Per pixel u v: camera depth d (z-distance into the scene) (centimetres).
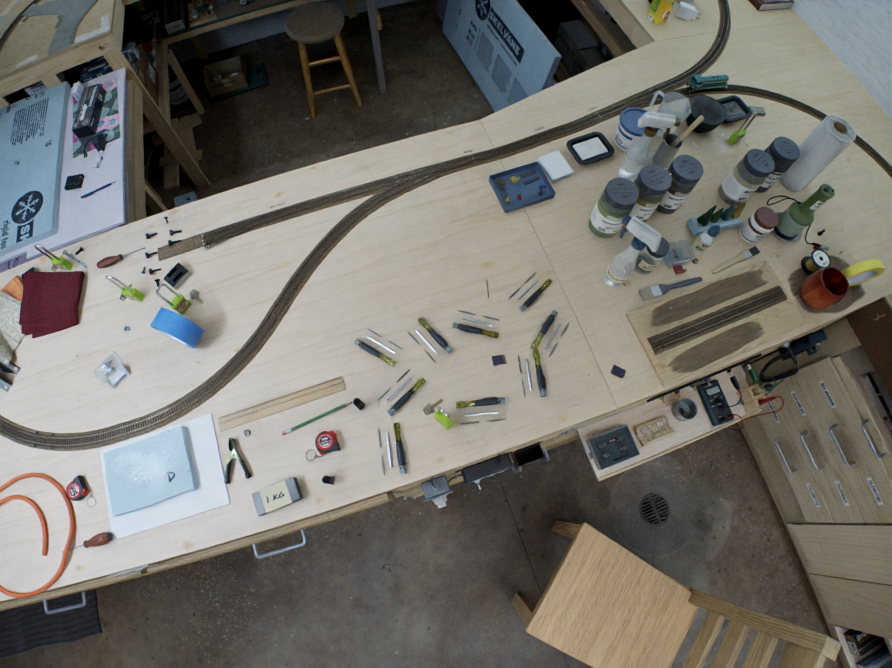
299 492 98.2
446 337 112.6
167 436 101.5
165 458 99.7
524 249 121.2
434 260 120.0
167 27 224.2
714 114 134.8
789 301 114.8
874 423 130.3
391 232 123.0
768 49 152.7
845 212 126.8
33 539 94.2
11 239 139.5
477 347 111.7
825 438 151.8
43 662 167.7
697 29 155.2
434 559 188.7
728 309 113.4
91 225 144.3
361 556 188.9
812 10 155.3
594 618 141.2
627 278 118.3
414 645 176.5
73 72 183.0
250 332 113.1
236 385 108.3
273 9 237.6
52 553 93.3
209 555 102.8
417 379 108.9
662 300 114.8
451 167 129.5
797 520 177.2
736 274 117.5
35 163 151.4
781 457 171.6
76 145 157.3
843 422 142.0
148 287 117.6
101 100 163.3
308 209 125.2
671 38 152.8
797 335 114.8
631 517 194.1
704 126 130.3
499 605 182.1
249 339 111.9
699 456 203.0
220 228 123.3
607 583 145.1
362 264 119.7
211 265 119.8
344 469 101.6
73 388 107.6
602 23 227.3
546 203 126.4
